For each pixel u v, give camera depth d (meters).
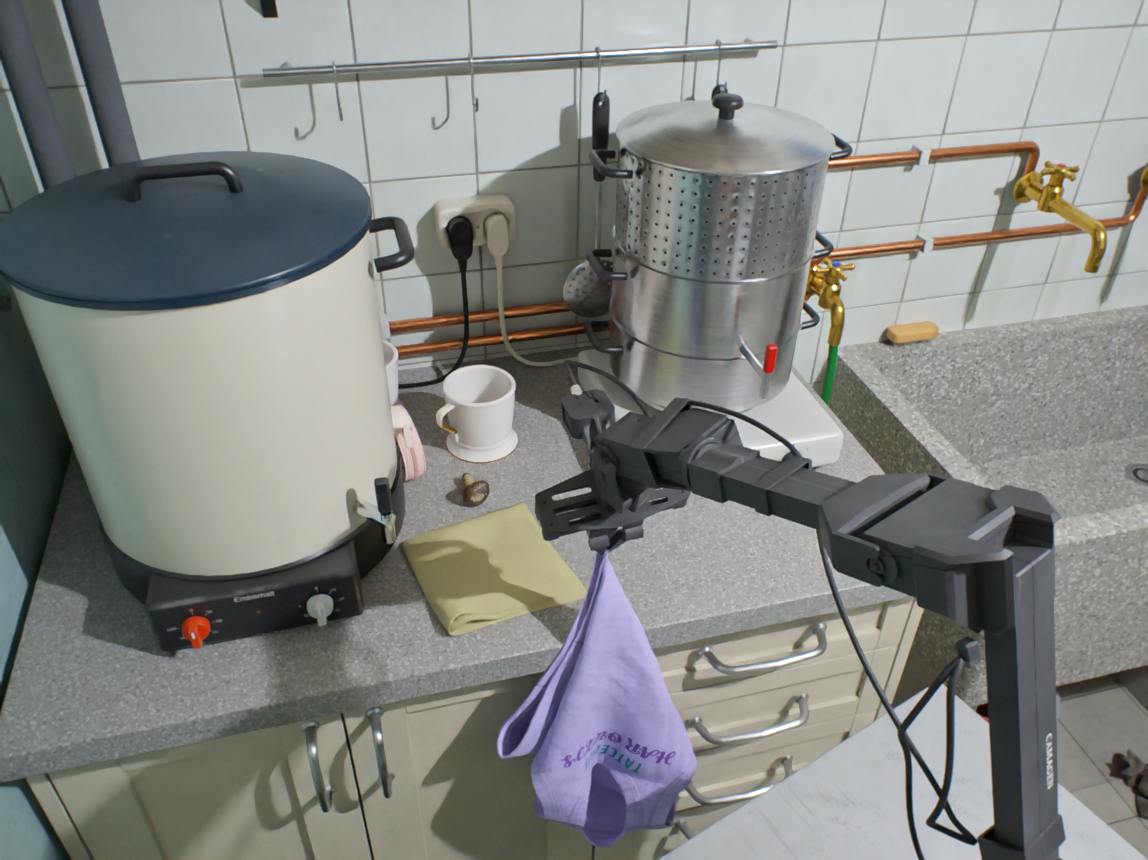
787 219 1.095
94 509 1.215
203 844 1.155
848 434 1.373
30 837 1.025
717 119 1.128
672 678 1.198
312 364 0.919
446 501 1.238
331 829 1.192
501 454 1.311
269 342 0.873
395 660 1.021
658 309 1.172
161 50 1.147
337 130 1.257
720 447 0.736
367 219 0.943
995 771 0.577
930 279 1.677
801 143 1.095
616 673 1.063
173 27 1.137
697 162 1.054
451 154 1.317
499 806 1.275
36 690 0.982
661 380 1.227
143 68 1.154
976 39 1.428
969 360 1.758
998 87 1.486
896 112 1.464
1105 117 1.574
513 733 1.117
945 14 1.391
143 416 0.881
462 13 1.214
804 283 1.200
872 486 0.619
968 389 1.801
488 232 1.336
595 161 1.120
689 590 1.113
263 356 0.877
